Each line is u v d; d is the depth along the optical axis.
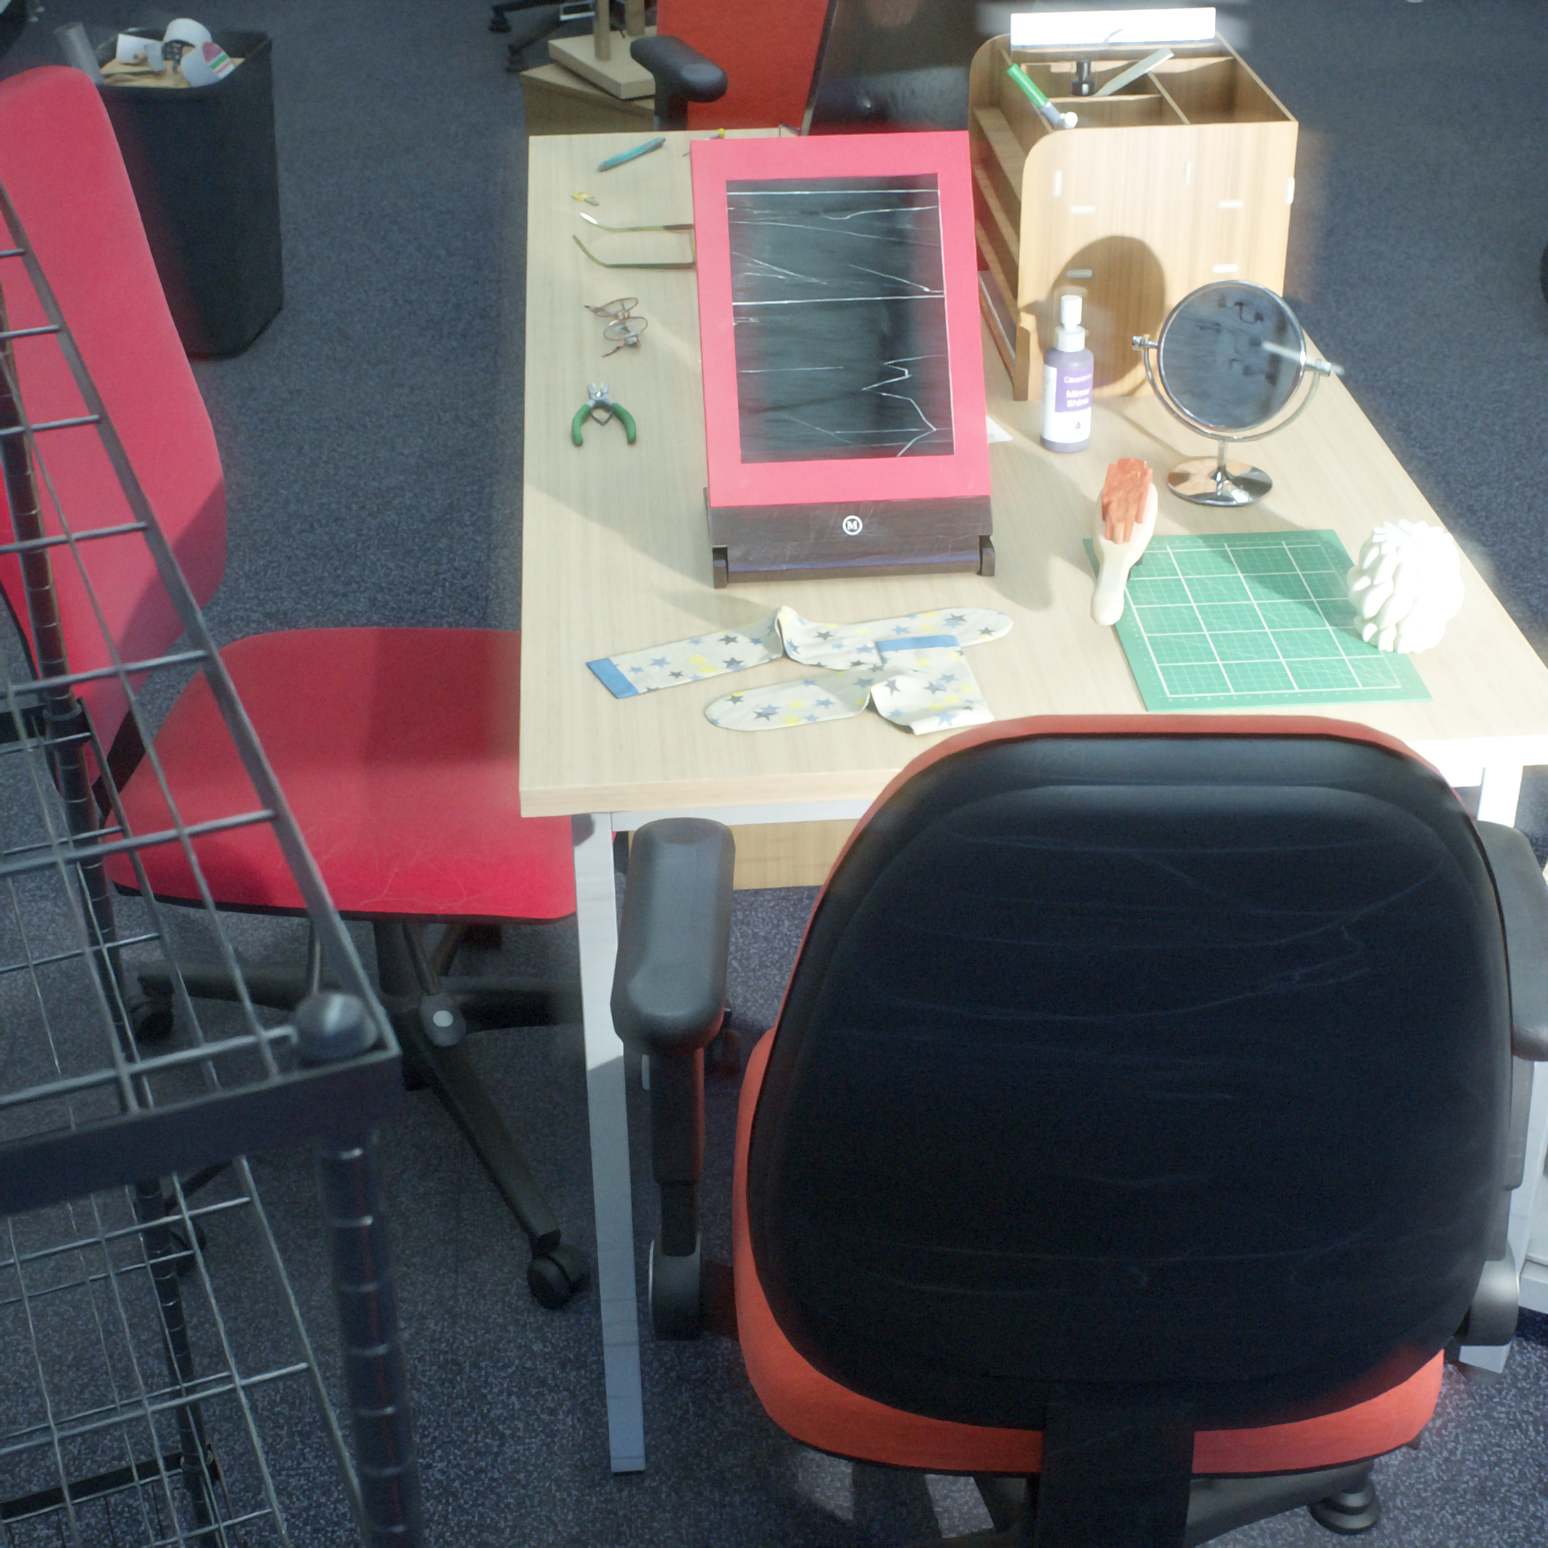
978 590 2.082
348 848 2.264
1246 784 1.204
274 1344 2.367
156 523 1.010
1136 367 2.421
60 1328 2.388
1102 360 2.415
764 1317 1.639
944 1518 2.179
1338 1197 1.374
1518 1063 1.657
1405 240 5.022
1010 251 2.592
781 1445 2.253
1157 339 2.409
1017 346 2.400
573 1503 2.196
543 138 3.174
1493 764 1.879
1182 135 2.309
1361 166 5.436
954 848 1.224
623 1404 2.177
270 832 2.285
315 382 4.419
